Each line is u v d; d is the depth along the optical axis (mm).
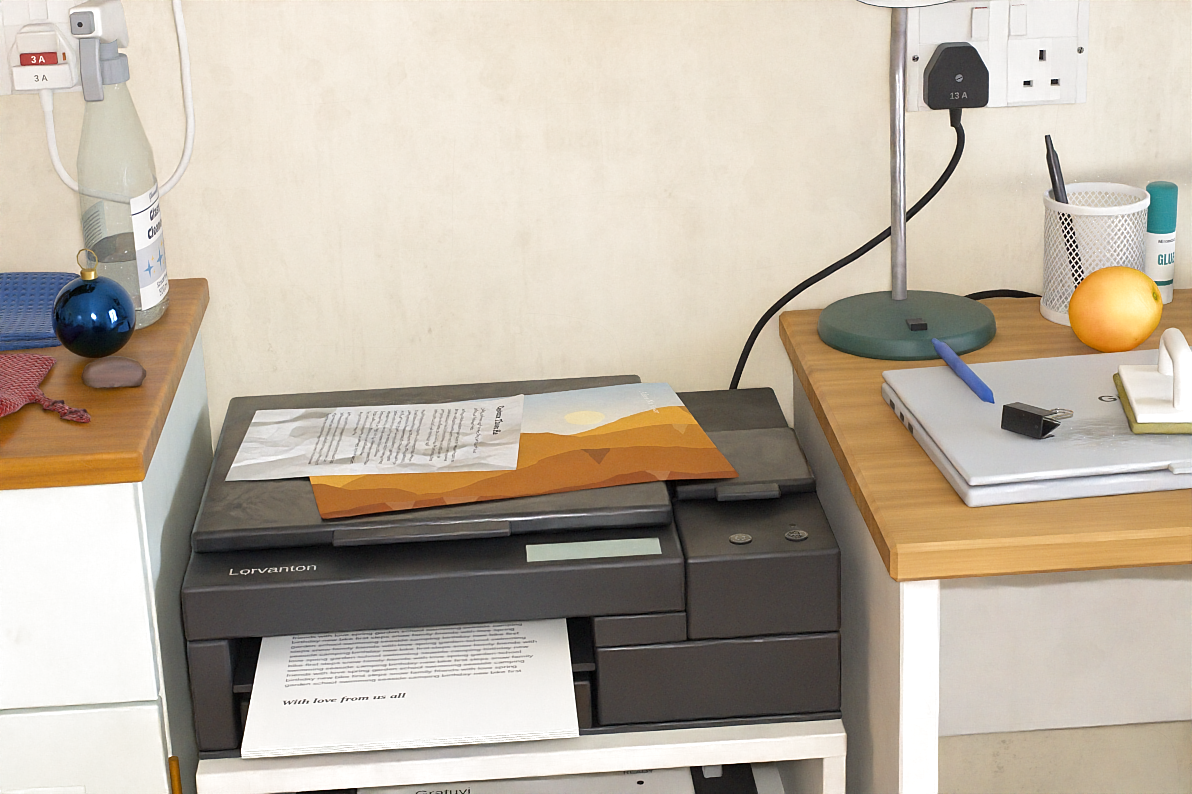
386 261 1812
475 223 1806
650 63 1772
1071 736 1994
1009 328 1756
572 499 1540
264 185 1785
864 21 1771
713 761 1512
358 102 1768
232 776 1494
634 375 1787
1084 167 1822
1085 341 1678
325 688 1460
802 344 1738
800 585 1495
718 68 1776
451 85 1768
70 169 1771
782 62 1778
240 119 1766
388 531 1506
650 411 1704
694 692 1516
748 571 1489
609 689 1512
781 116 1792
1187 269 1856
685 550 1499
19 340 1647
